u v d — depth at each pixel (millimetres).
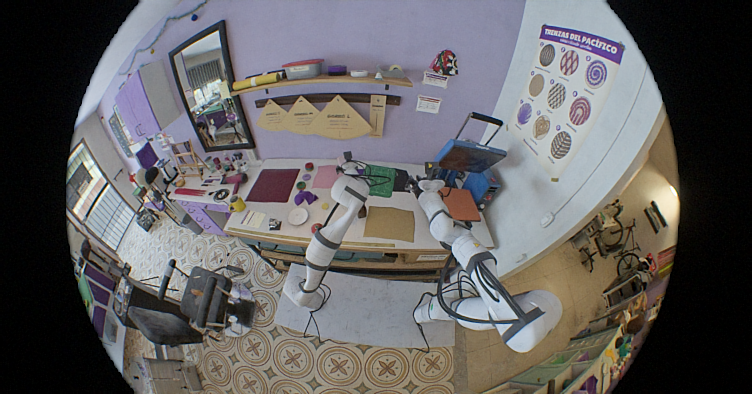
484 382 826
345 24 614
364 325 721
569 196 428
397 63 787
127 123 464
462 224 435
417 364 1034
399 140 1187
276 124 1039
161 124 661
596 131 267
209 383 557
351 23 611
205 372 622
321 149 1254
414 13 553
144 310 324
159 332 281
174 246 1407
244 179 1151
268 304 1280
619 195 1304
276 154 1277
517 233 749
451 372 954
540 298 175
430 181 549
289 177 1135
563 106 402
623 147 159
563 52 286
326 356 1053
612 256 1472
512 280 1520
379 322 735
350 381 920
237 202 860
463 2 452
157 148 1032
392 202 1049
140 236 1285
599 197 284
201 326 545
